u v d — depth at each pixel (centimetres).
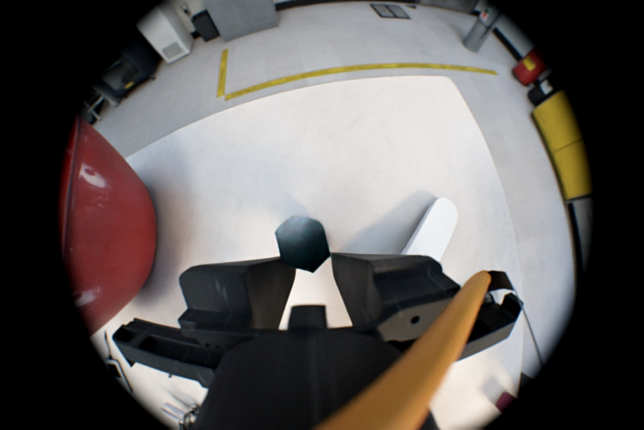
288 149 21.8
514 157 105.7
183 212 21.0
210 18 112.0
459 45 127.0
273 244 20.1
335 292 19.1
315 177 21.2
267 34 131.5
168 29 96.4
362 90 23.1
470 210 20.1
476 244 19.4
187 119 117.4
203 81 123.8
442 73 118.9
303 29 130.8
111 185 10.6
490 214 19.9
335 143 21.8
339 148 21.7
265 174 21.4
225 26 114.9
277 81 119.1
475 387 15.8
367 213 20.4
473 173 20.8
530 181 102.3
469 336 5.1
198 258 20.0
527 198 100.2
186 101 120.9
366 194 20.7
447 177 20.8
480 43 112.9
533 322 84.2
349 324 18.5
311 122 22.4
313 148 21.8
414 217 20.1
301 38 128.1
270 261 8.1
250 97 117.5
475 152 21.3
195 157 22.2
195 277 5.4
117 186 11.5
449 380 16.5
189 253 20.1
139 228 14.4
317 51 124.0
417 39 126.9
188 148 22.5
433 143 21.6
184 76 127.3
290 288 10.9
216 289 5.5
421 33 129.0
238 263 6.7
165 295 19.3
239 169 21.6
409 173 21.0
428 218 17.3
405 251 16.3
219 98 119.0
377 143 21.7
